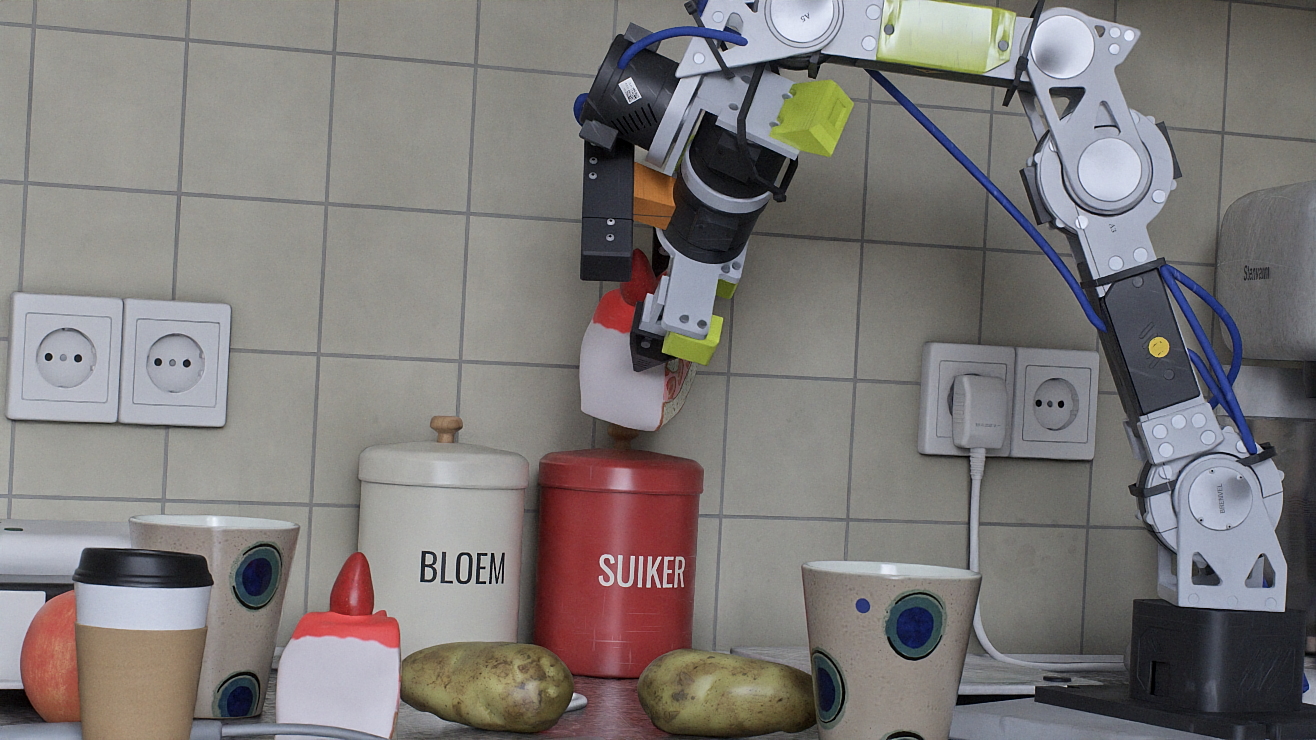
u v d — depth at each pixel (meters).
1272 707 1.771
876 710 1.587
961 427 2.208
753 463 2.177
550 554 2.024
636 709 1.842
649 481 2.002
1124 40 1.759
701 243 1.816
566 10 2.111
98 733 1.442
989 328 2.250
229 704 1.696
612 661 2.002
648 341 1.855
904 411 2.224
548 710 1.688
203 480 2.018
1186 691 1.762
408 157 2.068
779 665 1.713
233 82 2.019
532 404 2.109
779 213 2.179
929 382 2.219
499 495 1.968
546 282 2.110
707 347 1.815
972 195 2.241
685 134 1.772
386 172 2.062
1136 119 1.768
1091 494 2.288
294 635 1.624
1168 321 1.768
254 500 2.032
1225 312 1.779
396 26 2.062
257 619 1.697
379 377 2.065
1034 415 2.254
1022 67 1.755
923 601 1.579
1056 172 1.771
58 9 1.972
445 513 1.952
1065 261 2.274
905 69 1.800
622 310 1.927
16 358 1.955
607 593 2.002
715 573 2.167
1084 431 2.271
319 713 1.592
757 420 2.177
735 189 1.791
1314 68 2.357
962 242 2.239
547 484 2.026
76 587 1.449
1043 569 2.274
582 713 1.809
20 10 1.962
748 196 1.798
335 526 2.055
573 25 2.113
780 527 2.187
